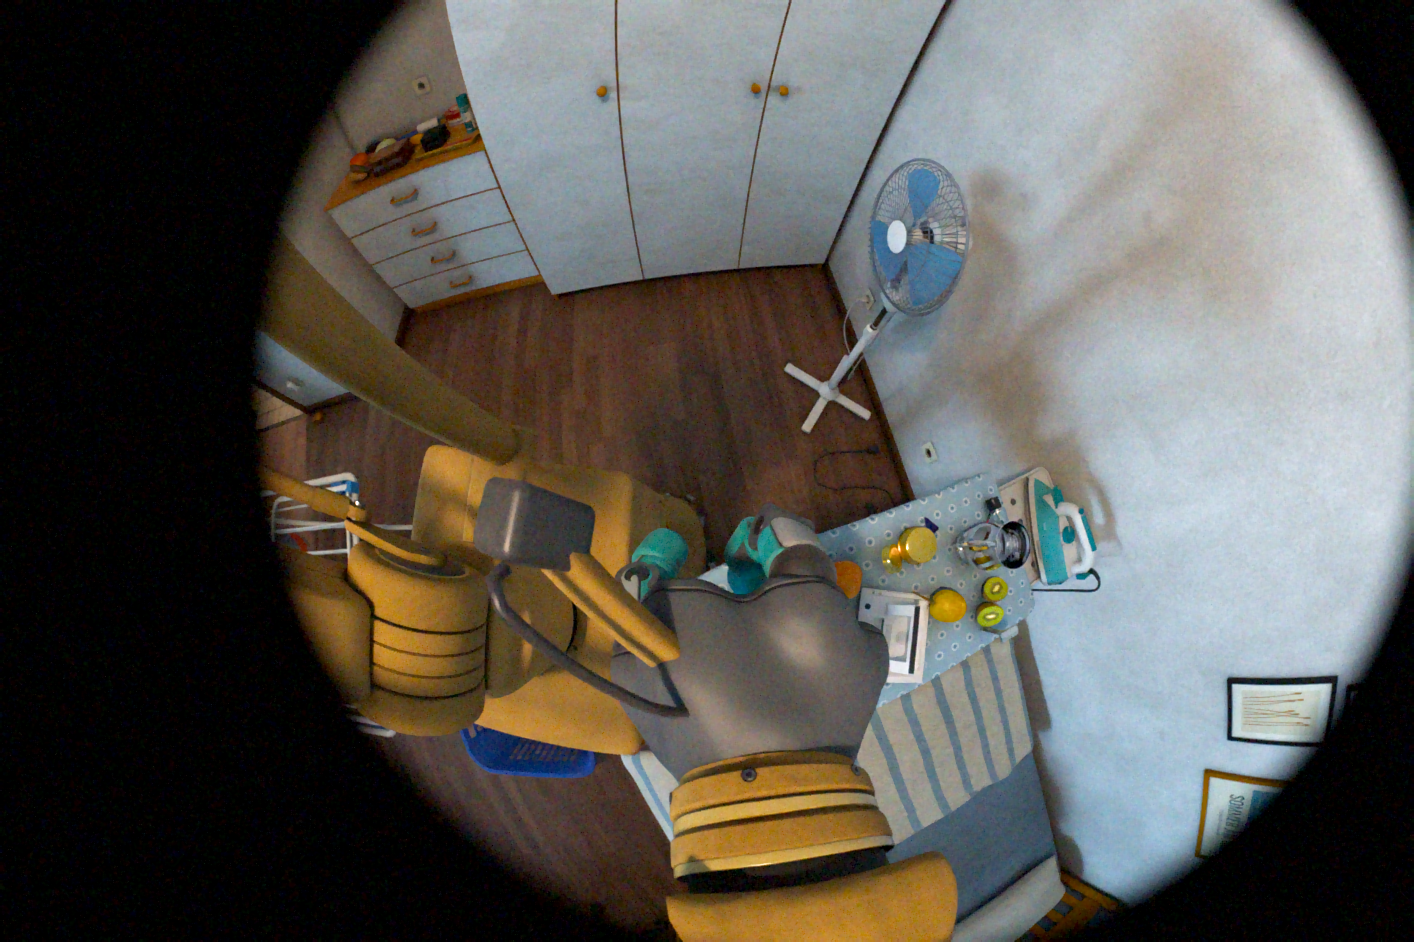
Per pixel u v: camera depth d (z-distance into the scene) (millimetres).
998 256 930
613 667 87
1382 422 158
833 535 614
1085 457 781
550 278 1272
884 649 112
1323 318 251
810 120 1090
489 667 142
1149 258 548
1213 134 337
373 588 75
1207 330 466
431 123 599
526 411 1201
